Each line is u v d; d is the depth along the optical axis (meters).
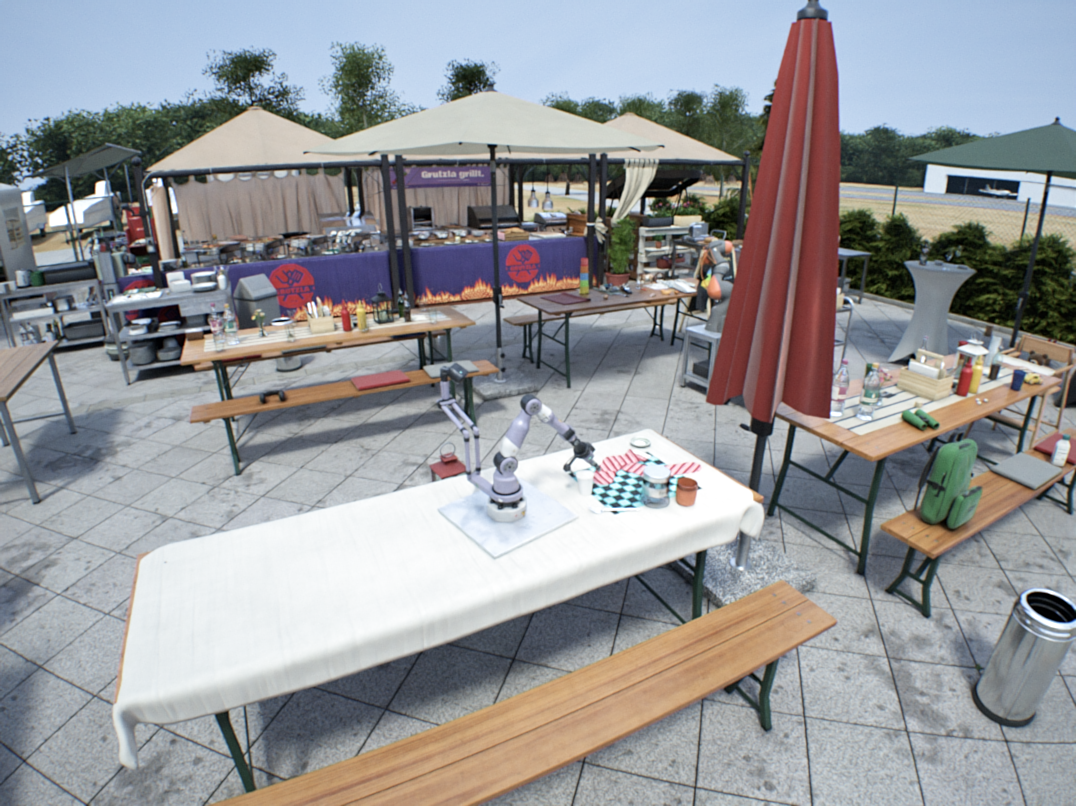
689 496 2.157
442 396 2.282
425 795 1.433
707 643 1.929
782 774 1.928
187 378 5.822
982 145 4.594
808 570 2.886
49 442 4.409
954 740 1.984
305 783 1.449
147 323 5.724
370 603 1.704
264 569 1.844
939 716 2.095
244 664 1.464
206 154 6.941
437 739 1.595
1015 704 1.971
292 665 1.502
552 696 1.738
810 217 2.174
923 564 2.653
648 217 9.321
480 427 4.675
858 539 3.223
